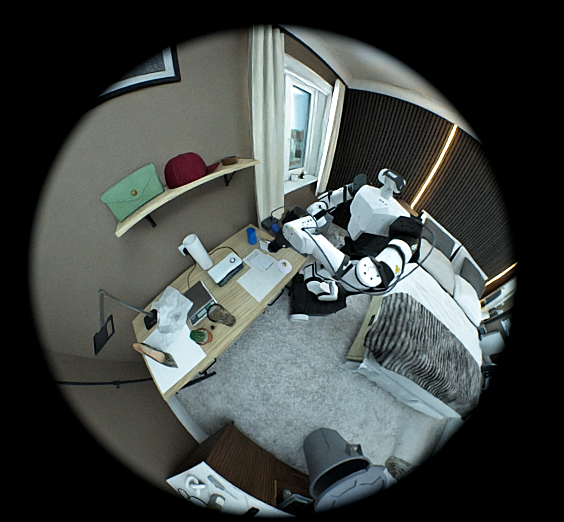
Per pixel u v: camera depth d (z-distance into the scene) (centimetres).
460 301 55.0
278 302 145.7
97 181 16.5
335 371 100.8
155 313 62.3
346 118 87.6
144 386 58.7
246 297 71.8
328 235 209.9
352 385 89.7
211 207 72.8
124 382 33.9
